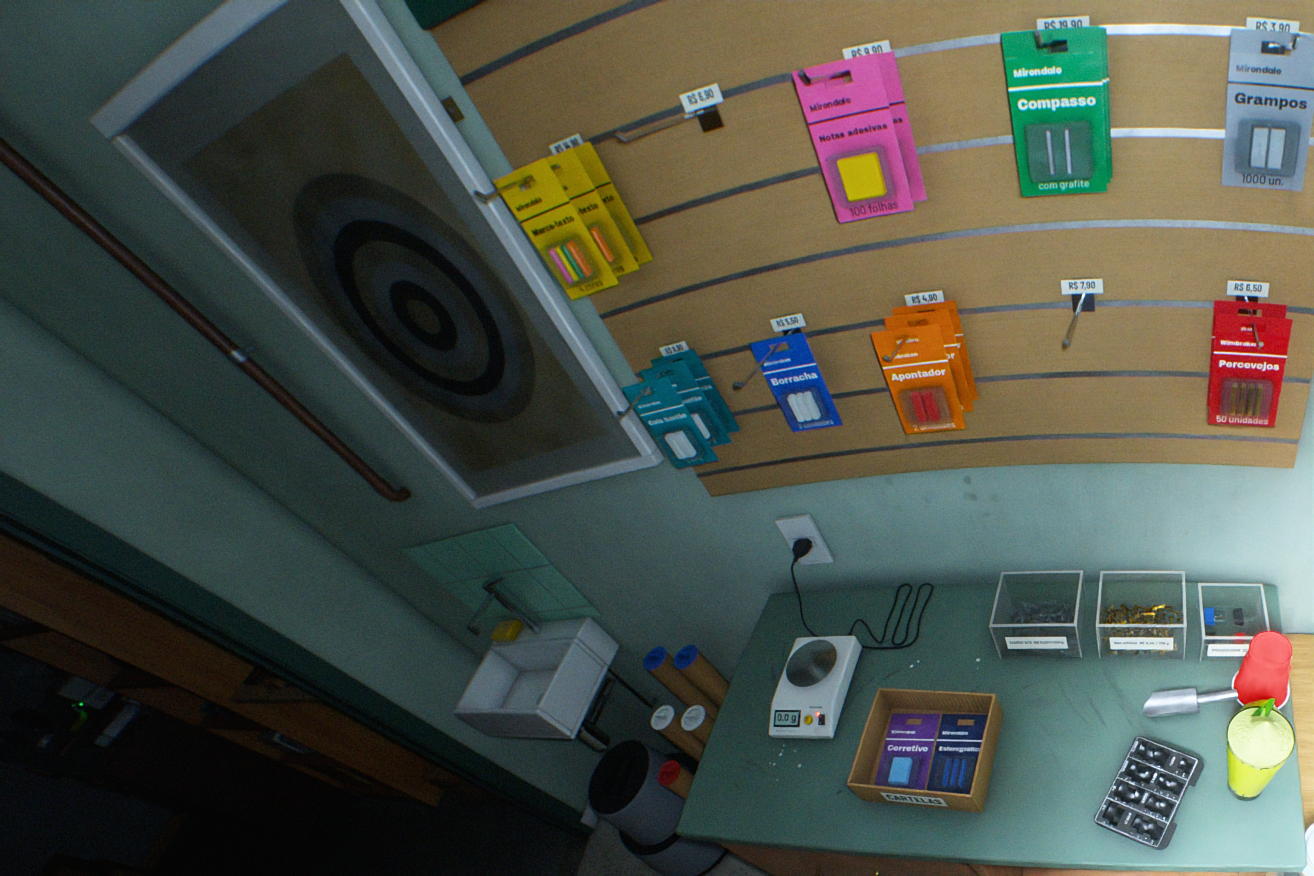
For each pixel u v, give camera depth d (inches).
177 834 62.64
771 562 40.55
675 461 27.25
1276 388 25.25
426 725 43.11
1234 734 29.10
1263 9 13.39
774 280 21.87
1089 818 33.35
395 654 39.26
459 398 23.40
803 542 37.96
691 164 16.39
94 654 31.27
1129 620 39.97
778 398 26.35
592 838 68.09
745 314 23.13
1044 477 35.01
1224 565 41.60
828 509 36.44
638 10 11.12
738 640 49.11
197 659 34.48
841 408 28.89
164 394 16.83
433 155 12.94
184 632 32.97
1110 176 18.34
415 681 41.74
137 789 42.24
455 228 15.69
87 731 35.95
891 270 22.36
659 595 42.95
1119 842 32.66
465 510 31.60
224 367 17.03
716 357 24.91
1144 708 36.75
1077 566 42.00
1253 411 26.30
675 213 18.02
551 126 13.48
